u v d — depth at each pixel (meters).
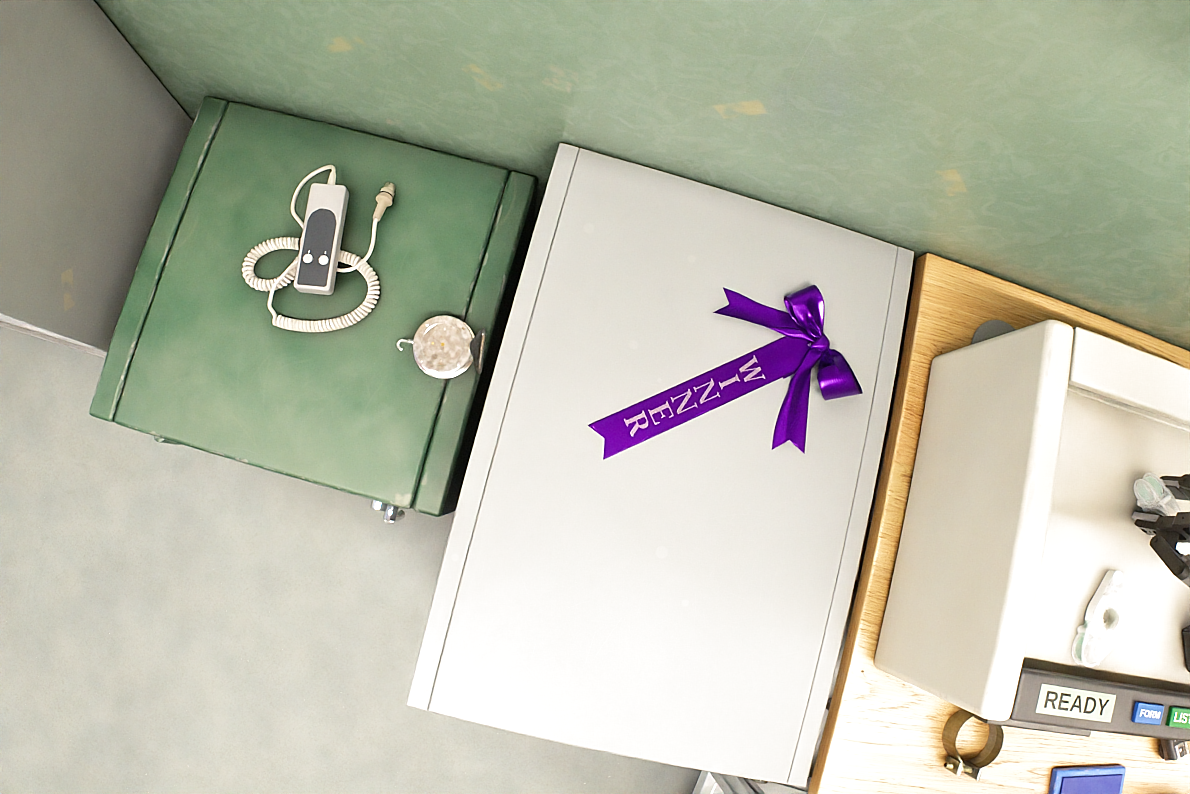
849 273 0.778
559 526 0.705
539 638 0.688
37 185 0.651
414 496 0.794
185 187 0.806
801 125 0.618
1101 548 0.578
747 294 0.760
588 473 0.716
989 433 0.618
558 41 0.586
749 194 0.775
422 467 0.800
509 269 0.839
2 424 1.305
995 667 0.523
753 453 0.738
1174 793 0.732
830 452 0.747
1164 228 0.588
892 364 0.769
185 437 0.768
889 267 0.785
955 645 0.580
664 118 0.668
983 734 0.715
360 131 0.841
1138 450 0.595
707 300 0.754
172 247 0.795
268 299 0.787
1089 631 0.551
